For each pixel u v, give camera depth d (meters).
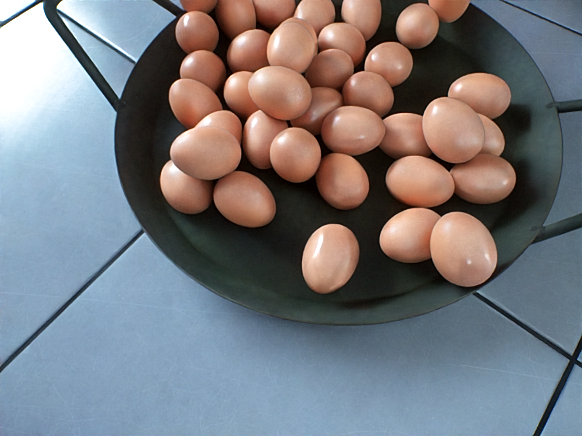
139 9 0.467
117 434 0.277
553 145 0.335
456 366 0.290
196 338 0.304
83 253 0.336
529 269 0.319
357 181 0.311
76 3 0.475
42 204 0.358
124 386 0.291
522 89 0.375
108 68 0.428
